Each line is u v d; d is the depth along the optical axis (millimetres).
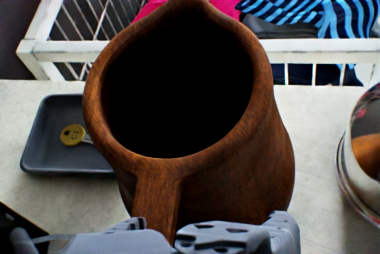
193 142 390
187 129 378
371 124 318
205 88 332
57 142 451
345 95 414
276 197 286
